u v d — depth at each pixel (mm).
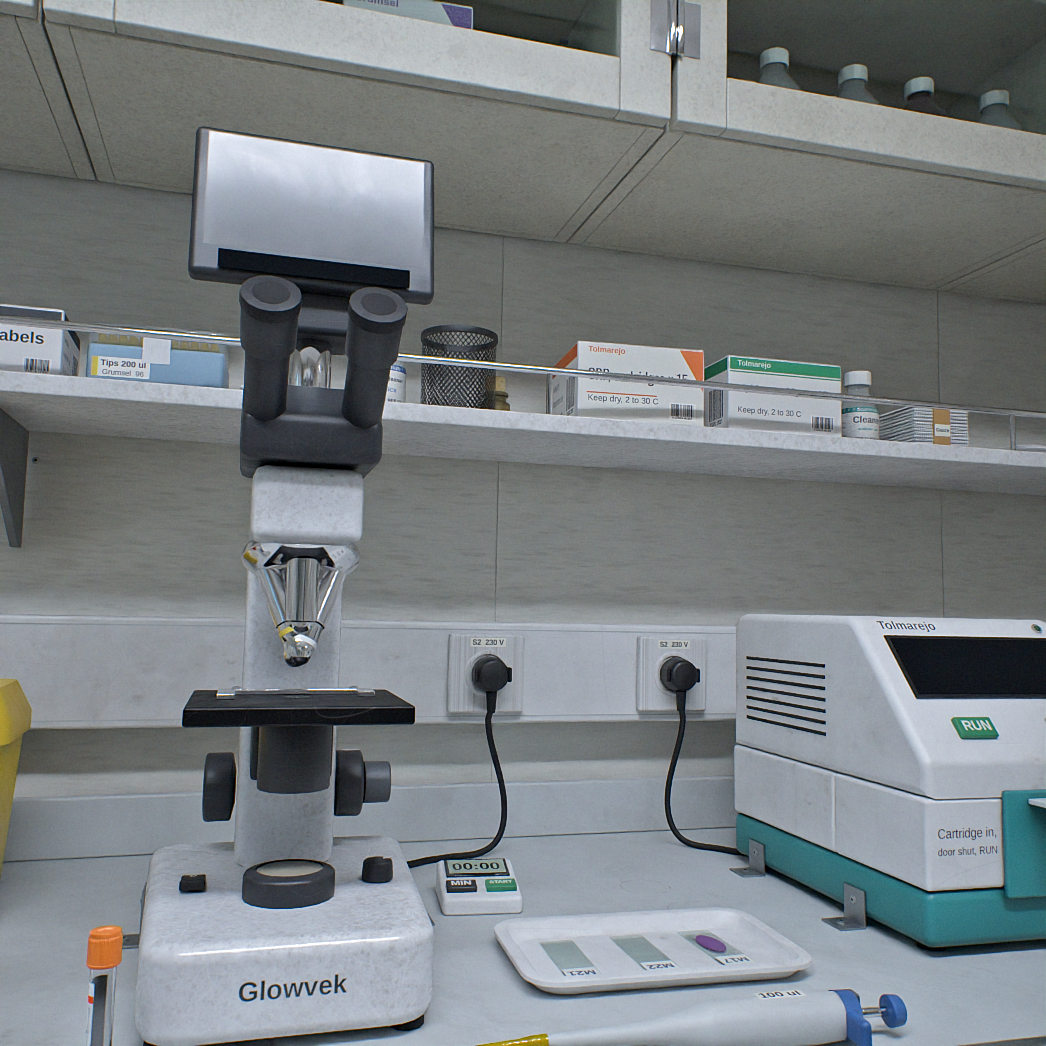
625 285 1209
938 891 736
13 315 866
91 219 1042
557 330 1179
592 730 1148
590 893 879
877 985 677
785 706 928
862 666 816
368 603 1088
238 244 661
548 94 853
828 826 853
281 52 793
